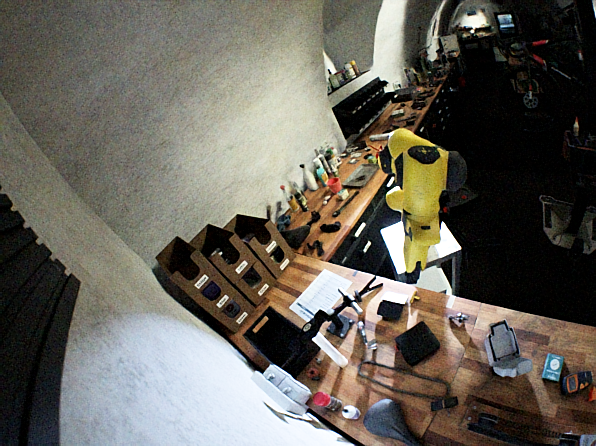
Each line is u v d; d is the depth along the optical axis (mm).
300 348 646
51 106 506
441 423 514
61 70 456
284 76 1580
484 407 462
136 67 727
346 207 1703
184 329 690
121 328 304
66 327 135
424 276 1606
